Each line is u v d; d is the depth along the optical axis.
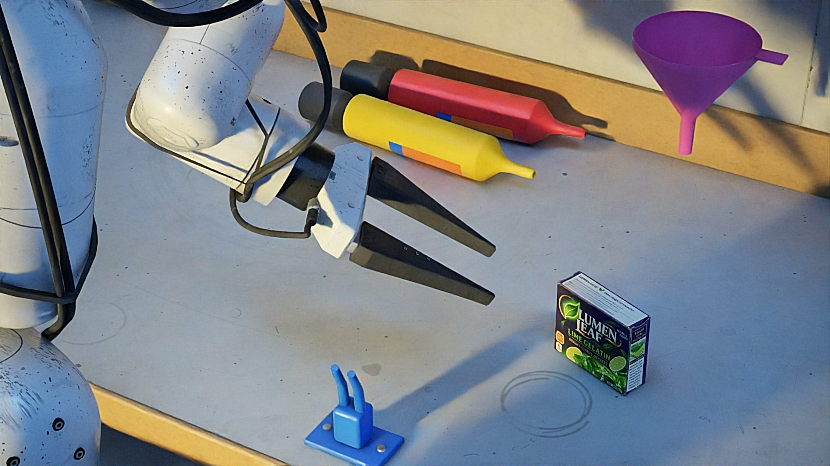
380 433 1.199
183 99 1.051
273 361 1.287
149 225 1.468
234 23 1.078
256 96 1.169
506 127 1.576
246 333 1.321
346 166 1.205
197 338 1.315
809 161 1.488
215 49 1.068
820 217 1.472
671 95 1.274
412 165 1.560
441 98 1.603
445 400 1.242
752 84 1.488
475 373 1.272
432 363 1.283
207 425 1.218
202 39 1.069
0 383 0.775
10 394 0.773
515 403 1.238
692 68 1.222
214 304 1.357
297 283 1.384
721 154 1.537
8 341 0.800
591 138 1.605
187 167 1.560
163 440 1.239
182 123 1.055
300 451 1.191
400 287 1.378
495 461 1.179
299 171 1.166
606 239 1.442
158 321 1.337
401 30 1.673
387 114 1.558
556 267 1.403
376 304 1.356
